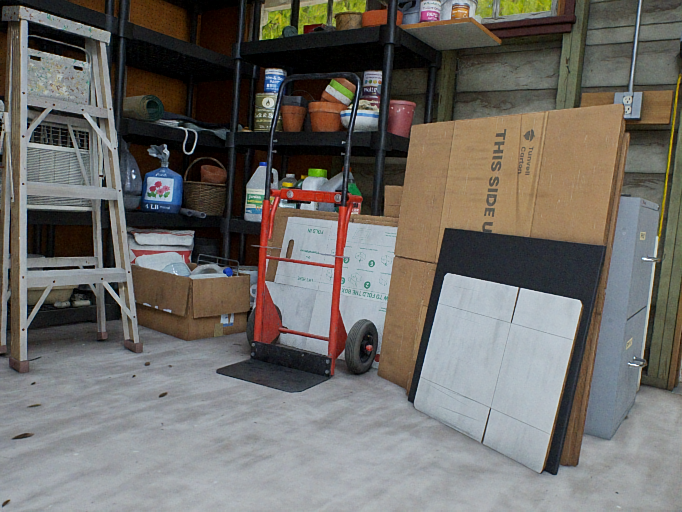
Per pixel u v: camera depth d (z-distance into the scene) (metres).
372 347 2.180
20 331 1.903
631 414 1.963
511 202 1.723
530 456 1.481
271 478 1.318
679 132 2.252
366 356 2.219
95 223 2.330
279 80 2.826
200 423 1.599
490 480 1.393
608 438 1.714
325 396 1.907
